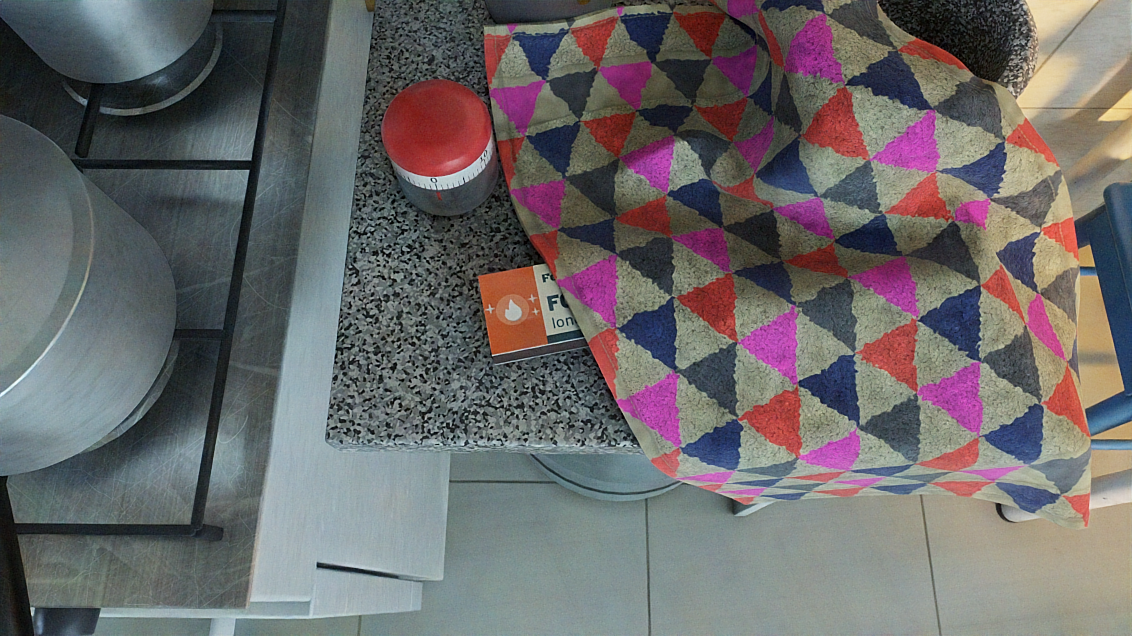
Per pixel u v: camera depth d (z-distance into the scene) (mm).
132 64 524
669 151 473
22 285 375
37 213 389
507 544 1264
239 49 592
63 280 382
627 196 478
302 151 562
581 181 486
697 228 468
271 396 501
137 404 459
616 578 1246
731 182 463
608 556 1257
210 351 511
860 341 431
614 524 1274
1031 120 1096
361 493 704
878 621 1224
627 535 1268
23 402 383
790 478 477
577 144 496
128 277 426
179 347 512
